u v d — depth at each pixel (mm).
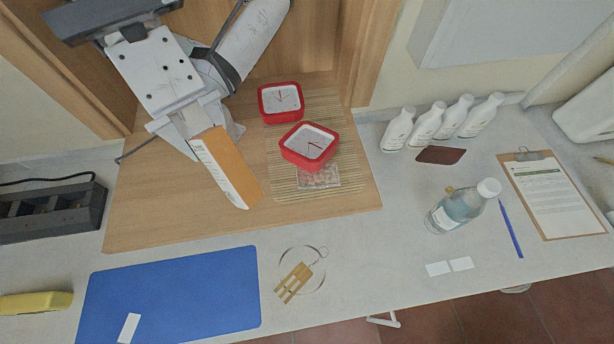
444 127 672
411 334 1262
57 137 627
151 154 628
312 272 558
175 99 315
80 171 686
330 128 664
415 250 587
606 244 595
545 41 522
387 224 617
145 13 262
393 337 1256
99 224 605
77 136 635
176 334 506
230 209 559
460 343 1244
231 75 395
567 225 613
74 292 543
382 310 528
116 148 675
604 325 1283
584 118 739
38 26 430
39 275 559
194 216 551
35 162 667
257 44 417
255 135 657
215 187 585
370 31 504
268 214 554
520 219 624
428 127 633
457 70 660
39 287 548
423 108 748
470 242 596
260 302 535
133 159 621
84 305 530
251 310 526
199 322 516
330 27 665
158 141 647
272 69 749
